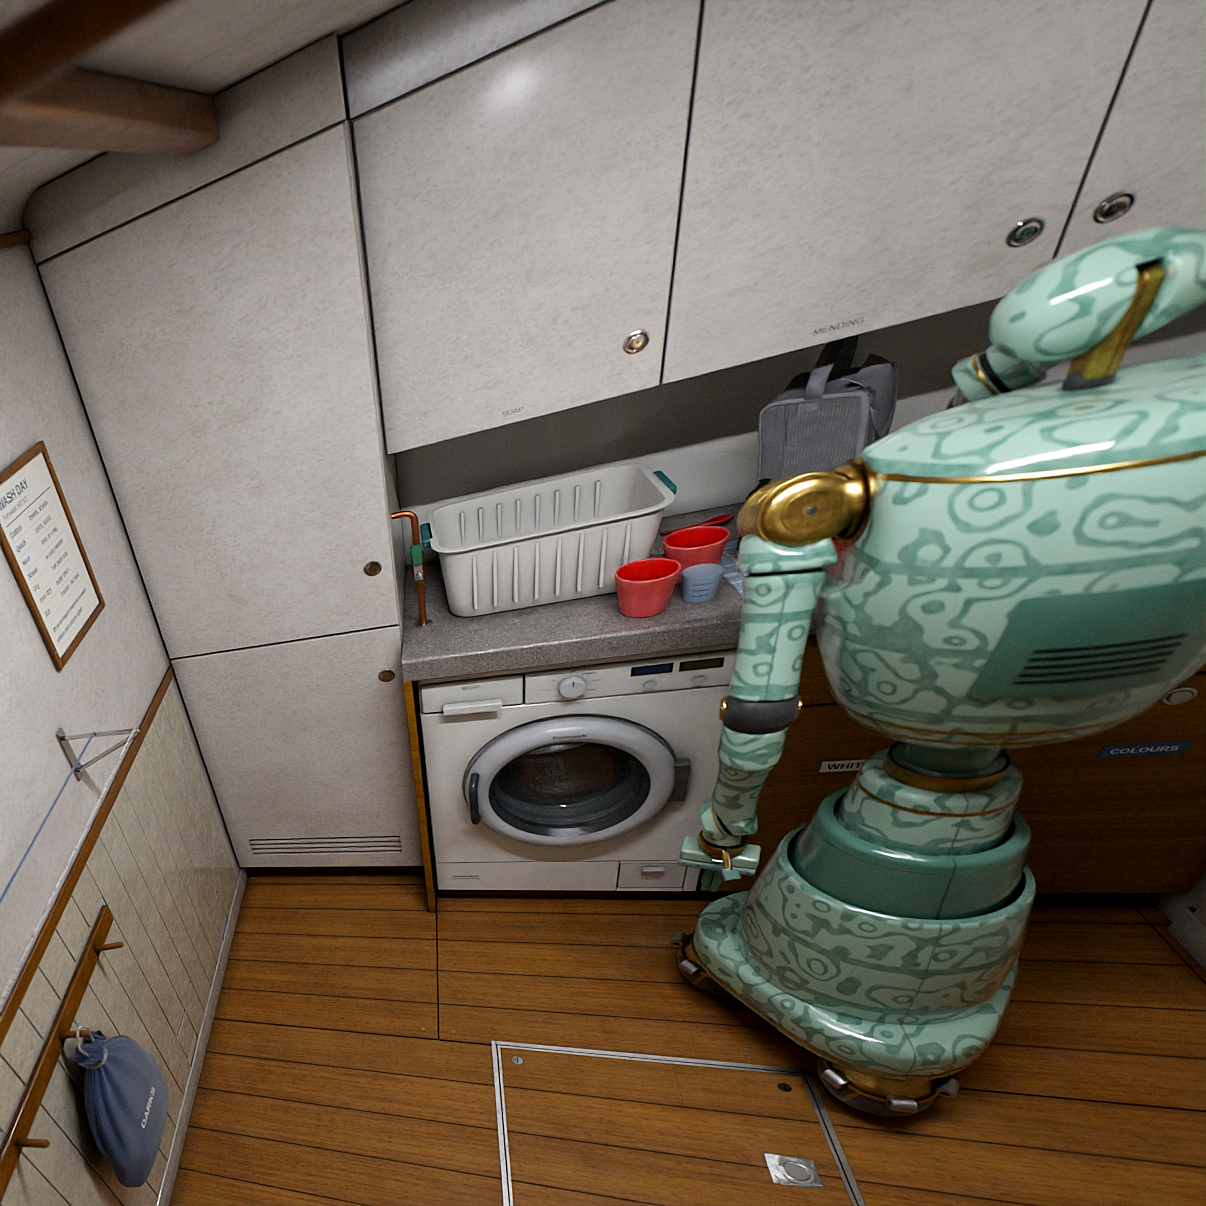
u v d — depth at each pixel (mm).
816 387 1338
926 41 1003
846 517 984
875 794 1203
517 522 1801
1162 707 1284
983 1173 1329
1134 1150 1286
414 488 1931
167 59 853
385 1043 1915
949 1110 1415
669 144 1139
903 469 918
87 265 1413
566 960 1925
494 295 1328
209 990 2144
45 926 1332
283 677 1915
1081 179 1042
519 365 1387
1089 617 850
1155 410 775
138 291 1416
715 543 1472
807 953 1363
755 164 1126
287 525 1638
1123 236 799
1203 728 1286
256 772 2172
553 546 1571
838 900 1290
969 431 874
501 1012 1874
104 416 1599
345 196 1228
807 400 1360
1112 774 1381
